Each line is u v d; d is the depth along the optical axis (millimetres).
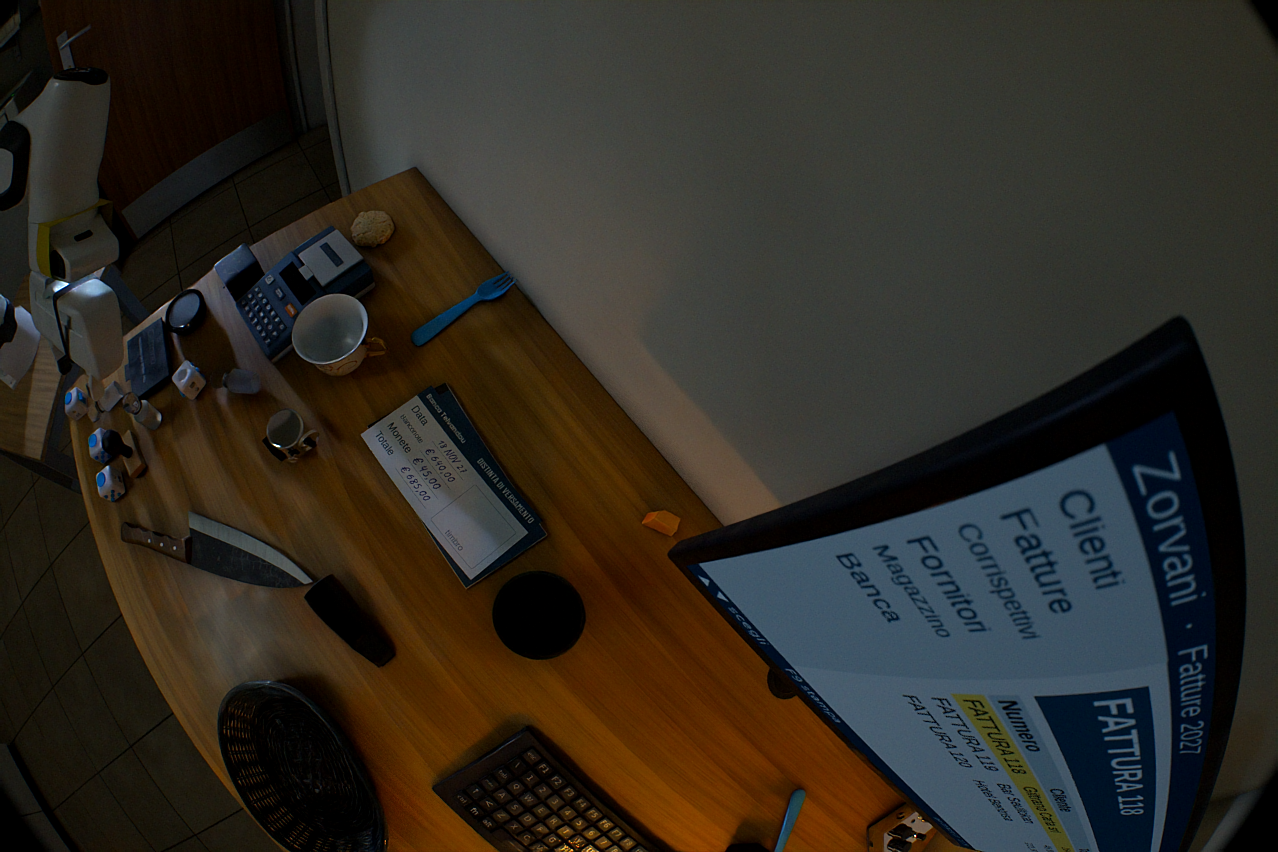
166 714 610
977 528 114
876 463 320
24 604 412
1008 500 101
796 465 392
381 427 469
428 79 462
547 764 370
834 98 195
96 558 678
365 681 368
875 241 231
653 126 294
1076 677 96
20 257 451
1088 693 91
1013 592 111
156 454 363
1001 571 112
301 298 462
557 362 572
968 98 144
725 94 240
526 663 427
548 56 314
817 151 223
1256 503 74
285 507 408
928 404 260
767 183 261
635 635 471
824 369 313
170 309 411
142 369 373
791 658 266
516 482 501
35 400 353
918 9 131
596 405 565
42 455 341
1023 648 114
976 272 193
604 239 412
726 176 279
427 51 426
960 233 189
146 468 352
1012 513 101
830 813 423
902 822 397
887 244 226
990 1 102
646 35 245
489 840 321
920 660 166
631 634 470
